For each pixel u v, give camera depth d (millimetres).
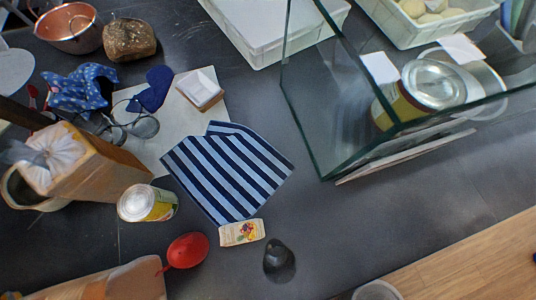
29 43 623
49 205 366
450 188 460
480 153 497
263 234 380
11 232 406
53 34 591
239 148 487
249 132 505
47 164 245
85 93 523
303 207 438
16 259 386
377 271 392
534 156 496
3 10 621
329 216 432
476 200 449
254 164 473
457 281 1166
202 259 373
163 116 520
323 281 384
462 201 448
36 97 541
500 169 480
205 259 396
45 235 405
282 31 639
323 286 381
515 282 1165
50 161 270
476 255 1223
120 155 380
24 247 395
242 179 459
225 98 547
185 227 418
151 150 483
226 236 375
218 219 424
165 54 609
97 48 610
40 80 564
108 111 526
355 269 393
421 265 1199
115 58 561
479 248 1239
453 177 470
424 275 1178
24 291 366
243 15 668
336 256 401
